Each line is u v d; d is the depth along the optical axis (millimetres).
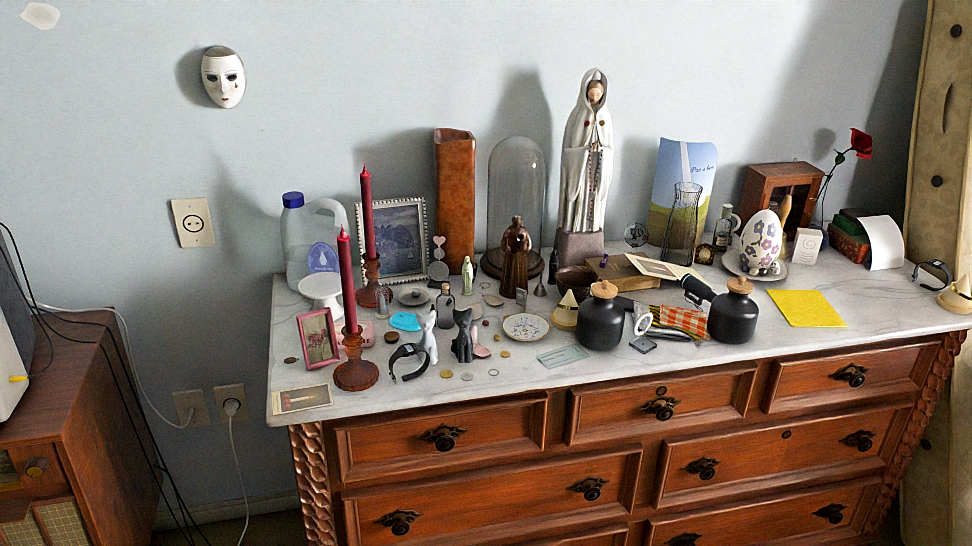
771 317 1527
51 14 1300
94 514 1362
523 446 1433
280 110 1486
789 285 1650
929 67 1661
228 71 1380
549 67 1580
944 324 1518
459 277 1651
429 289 1600
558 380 1324
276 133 1508
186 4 1345
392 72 1502
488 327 1470
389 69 1498
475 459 1407
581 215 1647
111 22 1330
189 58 1394
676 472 1610
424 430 1361
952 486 1756
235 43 1400
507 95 1589
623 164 1751
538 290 1580
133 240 1550
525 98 1603
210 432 1857
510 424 1408
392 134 1570
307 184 1581
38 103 1369
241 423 1867
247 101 1461
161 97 1417
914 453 1858
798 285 1651
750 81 1720
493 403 1349
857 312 1552
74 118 1398
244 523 2001
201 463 1901
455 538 1529
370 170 1600
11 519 1261
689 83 1683
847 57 1751
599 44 1581
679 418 1510
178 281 1623
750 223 1654
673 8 1581
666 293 1606
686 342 1437
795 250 1733
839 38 1719
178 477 1906
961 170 1617
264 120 1488
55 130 1401
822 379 1570
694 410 1519
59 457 1268
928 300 1604
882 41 1753
